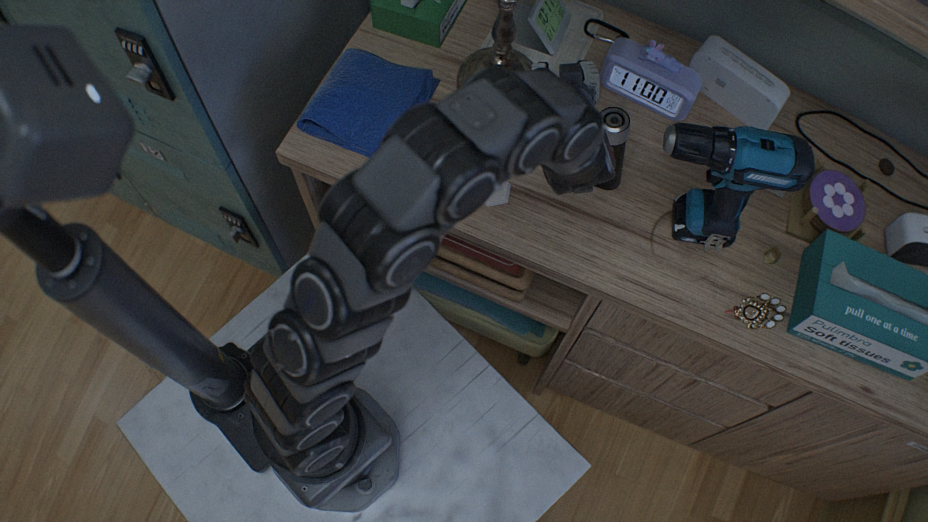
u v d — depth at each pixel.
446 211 0.427
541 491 0.891
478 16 1.037
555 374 1.363
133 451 1.494
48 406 1.517
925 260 0.889
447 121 0.434
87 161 0.289
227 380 0.667
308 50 1.165
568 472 0.901
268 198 1.267
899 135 0.980
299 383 0.499
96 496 1.446
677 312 0.876
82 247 0.396
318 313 0.457
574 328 1.094
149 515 1.440
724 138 0.722
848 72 0.932
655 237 0.912
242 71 0.989
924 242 0.838
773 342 0.864
